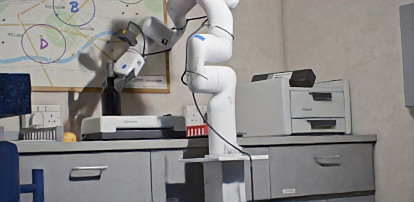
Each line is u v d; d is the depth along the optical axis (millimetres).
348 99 3718
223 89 2908
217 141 2889
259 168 3285
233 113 2917
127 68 3203
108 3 3560
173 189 3028
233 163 2891
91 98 3494
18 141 2896
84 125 2952
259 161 3287
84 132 2952
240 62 4005
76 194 2787
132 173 2927
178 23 3140
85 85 3463
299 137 3408
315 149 3479
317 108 3596
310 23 4036
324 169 3502
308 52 4046
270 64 4122
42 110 3310
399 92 3617
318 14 3994
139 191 2939
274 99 3522
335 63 3909
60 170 2758
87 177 2817
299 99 3535
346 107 3706
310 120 3533
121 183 2896
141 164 2952
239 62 4001
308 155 3452
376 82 3717
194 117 3763
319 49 3989
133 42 3242
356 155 3627
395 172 3634
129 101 3607
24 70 3301
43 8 3371
